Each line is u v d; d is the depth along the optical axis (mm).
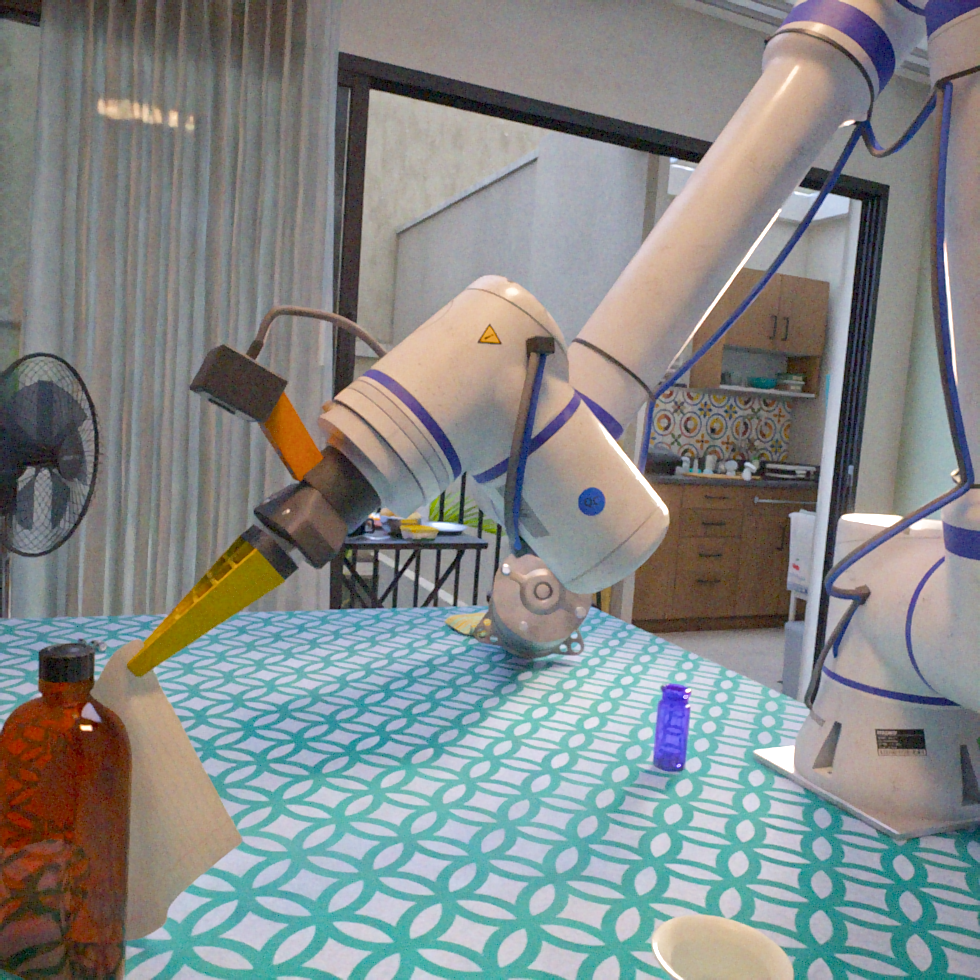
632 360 742
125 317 2151
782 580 5133
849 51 737
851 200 3436
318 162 2252
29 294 2098
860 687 888
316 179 2317
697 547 4849
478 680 1217
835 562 938
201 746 920
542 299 4793
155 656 546
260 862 697
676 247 747
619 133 2772
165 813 535
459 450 585
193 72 2180
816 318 5311
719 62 2894
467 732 1015
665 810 844
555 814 819
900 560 854
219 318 2171
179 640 547
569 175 4547
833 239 5405
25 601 2178
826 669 939
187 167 2213
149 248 2092
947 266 715
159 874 541
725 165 753
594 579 625
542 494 604
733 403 5487
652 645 1483
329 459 576
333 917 629
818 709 943
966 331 698
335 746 945
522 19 2594
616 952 611
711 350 5147
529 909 657
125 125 2149
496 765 924
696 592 4881
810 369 5434
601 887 695
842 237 5338
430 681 1198
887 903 702
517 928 631
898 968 615
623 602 4084
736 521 4942
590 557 617
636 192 3957
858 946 639
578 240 4439
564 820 808
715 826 817
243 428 2312
